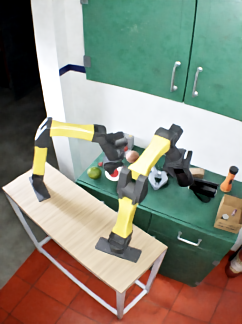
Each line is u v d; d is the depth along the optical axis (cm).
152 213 130.3
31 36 344.9
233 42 74.5
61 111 163.7
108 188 141.4
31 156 288.9
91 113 166.9
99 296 176.6
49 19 118.7
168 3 75.3
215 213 128.8
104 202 145.0
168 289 180.6
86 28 97.0
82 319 161.6
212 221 125.2
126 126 160.3
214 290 177.3
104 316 164.2
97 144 184.6
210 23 73.8
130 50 95.7
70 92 160.6
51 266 194.1
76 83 155.3
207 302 170.0
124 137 118.0
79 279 186.8
